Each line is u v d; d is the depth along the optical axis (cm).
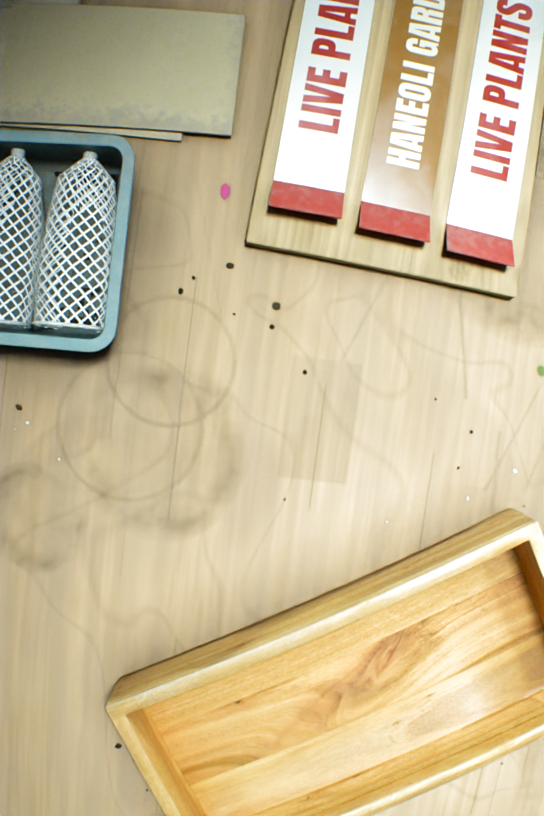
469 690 46.7
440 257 44.9
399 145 44.2
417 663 46.4
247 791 46.5
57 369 45.4
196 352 45.7
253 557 46.7
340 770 46.7
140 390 45.7
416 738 46.8
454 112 44.4
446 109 44.2
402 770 44.9
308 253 44.6
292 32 43.6
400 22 43.7
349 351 46.2
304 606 45.7
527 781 48.6
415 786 42.7
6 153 42.6
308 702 46.3
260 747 46.3
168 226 45.2
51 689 46.6
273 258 45.6
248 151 45.1
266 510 46.5
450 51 44.0
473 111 44.3
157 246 45.2
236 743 46.3
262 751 46.4
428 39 43.9
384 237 44.6
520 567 46.4
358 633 46.2
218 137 45.0
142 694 41.6
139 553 46.3
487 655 46.7
